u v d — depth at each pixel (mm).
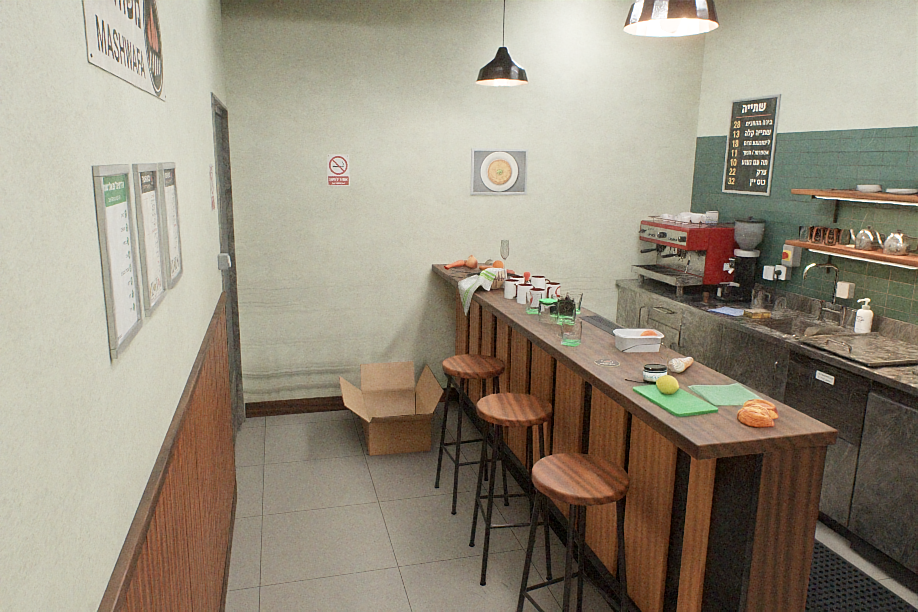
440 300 4905
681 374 2386
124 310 1235
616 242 5175
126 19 1363
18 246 754
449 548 3158
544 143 4861
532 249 5008
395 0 4396
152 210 1556
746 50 4584
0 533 676
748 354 3807
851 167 3789
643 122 5026
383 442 4129
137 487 1300
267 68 4283
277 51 4277
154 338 1537
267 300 4585
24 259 770
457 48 4562
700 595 2127
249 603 2749
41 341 814
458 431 3412
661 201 5201
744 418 1932
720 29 4839
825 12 3921
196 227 2425
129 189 1290
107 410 1103
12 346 726
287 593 2815
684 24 2280
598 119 4929
